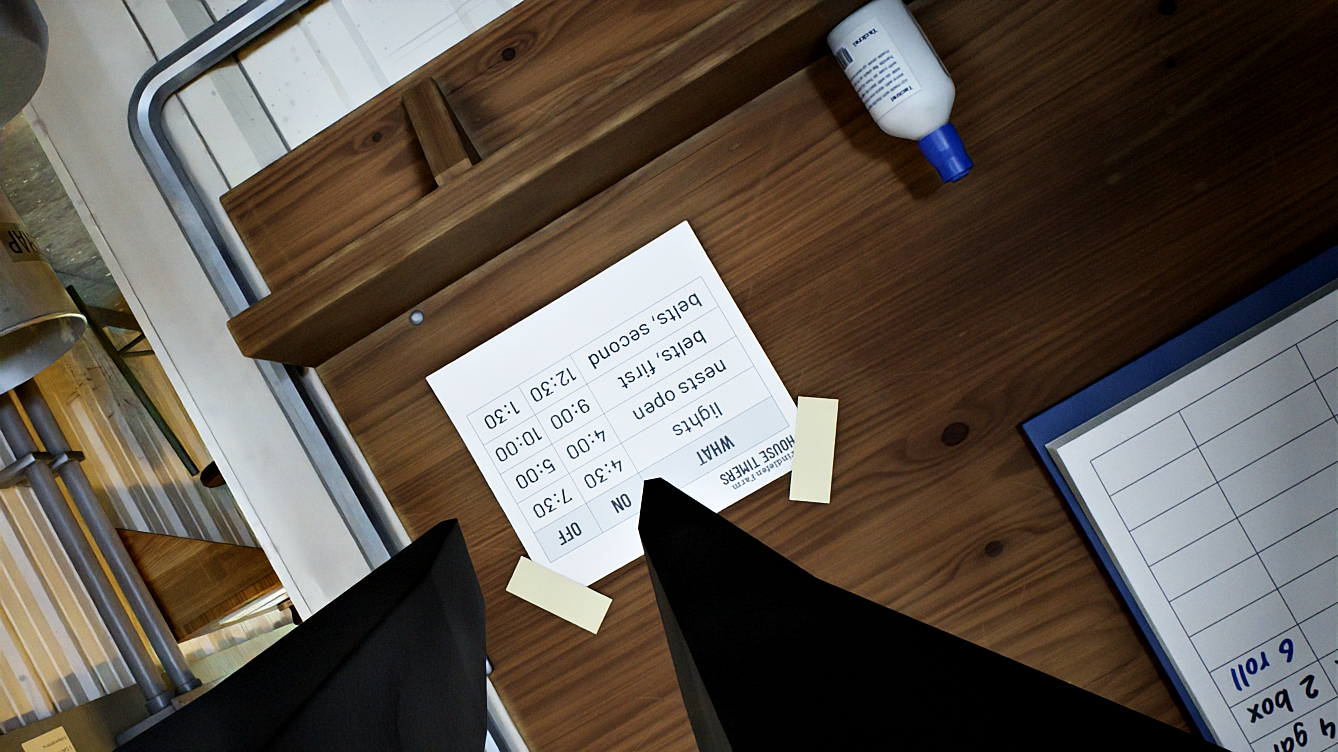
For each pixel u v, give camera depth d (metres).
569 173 0.735
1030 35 0.767
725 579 0.113
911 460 0.784
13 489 3.351
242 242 0.872
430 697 0.133
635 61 0.810
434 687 0.134
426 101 0.805
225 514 4.494
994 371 0.774
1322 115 0.737
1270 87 0.742
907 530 0.785
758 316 0.799
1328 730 0.729
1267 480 0.732
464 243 0.757
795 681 0.092
